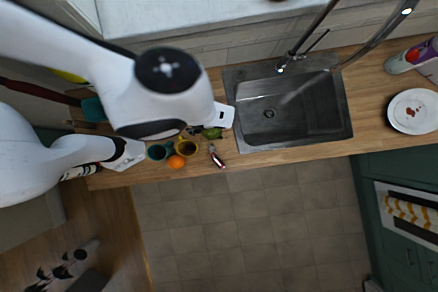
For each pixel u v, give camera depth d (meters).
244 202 1.445
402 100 0.497
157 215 1.471
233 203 1.448
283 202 1.436
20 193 0.186
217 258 1.470
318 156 0.517
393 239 1.123
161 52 0.114
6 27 0.094
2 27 0.093
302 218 1.436
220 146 0.525
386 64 0.494
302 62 0.506
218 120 0.256
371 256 1.392
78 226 1.496
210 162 0.528
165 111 0.144
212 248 1.468
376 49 0.501
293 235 1.444
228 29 0.364
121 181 0.538
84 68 0.150
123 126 0.153
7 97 0.533
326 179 1.419
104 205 1.482
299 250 1.447
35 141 0.226
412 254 1.015
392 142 0.510
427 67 0.475
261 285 1.467
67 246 1.505
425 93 0.483
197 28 0.332
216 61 0.484
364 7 0.356
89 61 0.145
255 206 1.444
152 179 0.535
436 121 0.485
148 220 1.475
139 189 1.468
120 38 0.329
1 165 0.177
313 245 1.442
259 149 0.519
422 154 0.860
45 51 0.119
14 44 0.105
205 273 1.478
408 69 0.467
